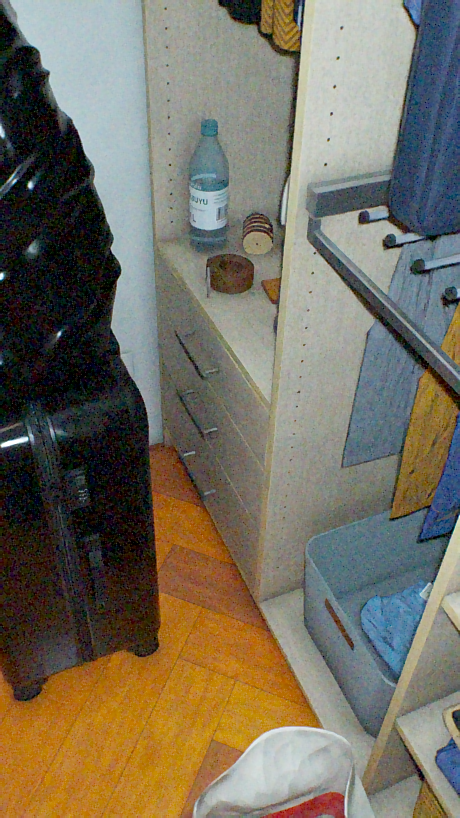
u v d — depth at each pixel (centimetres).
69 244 99.6
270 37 142.5
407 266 101.7
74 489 112.2
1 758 143.1
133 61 137.5
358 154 95.4
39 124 89.0
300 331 111.7
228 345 135.6
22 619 129.5
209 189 147.9
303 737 78.7
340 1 81.5
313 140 91.4
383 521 148.9
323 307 110.4
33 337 100.5
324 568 150.5
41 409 107.8
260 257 157.3
